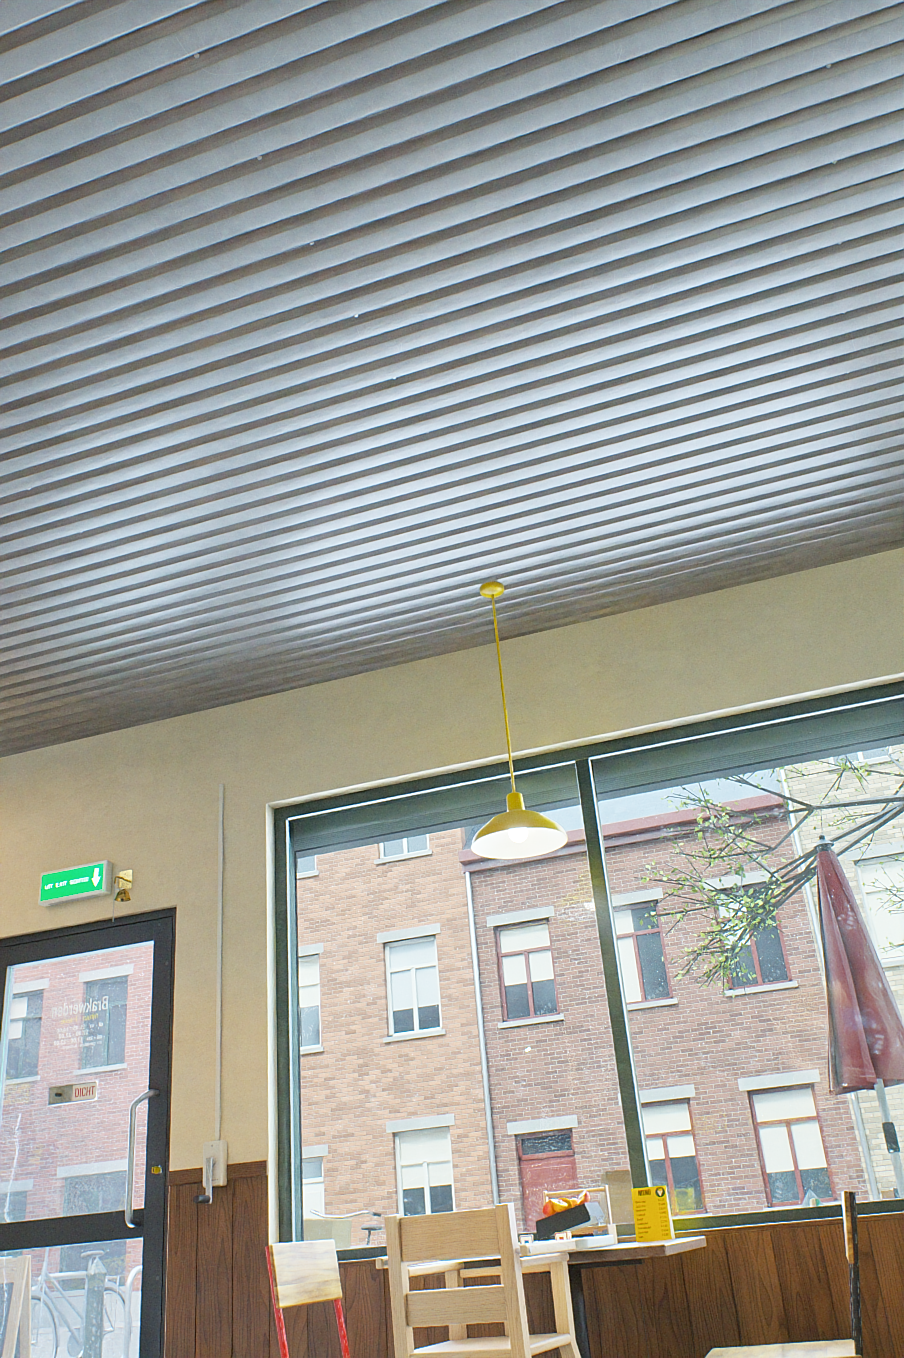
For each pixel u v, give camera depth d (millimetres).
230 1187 4091
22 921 4841
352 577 4084
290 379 3135
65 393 3113
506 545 4005
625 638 4437
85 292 2817
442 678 4636
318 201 2611
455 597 4271
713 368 3236
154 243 2683
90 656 4452
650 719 4270
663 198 2685
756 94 2470
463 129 2482
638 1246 2910
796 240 2835
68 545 3761
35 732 5028
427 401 3263
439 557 4012
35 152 2438
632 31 2306
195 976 4470
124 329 2918
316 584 4114
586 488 3711
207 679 4706
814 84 2445
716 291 2968
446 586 4194
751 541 4096
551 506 3803
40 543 3768
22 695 4715
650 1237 3402
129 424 3247
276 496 3633
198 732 4929
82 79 2298
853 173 2664
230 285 2815
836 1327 3333
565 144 2528
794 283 2984
